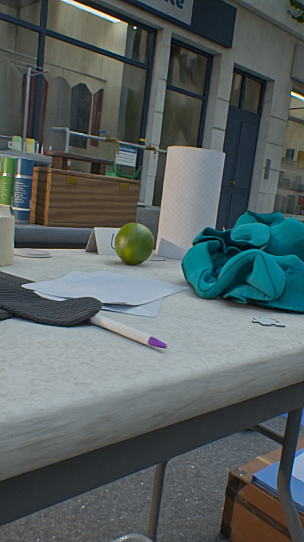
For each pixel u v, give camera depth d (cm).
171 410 36.8
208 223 102.4
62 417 29.9
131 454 40.8
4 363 34.8
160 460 43.5
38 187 141.3
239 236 76.2
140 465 41.8
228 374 40.8
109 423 32.7
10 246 72.0
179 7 667.5
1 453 27.5
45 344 39.9
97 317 46.5
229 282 64.6
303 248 72.5
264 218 83.0
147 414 35.0
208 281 71.5
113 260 89.8
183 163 99.4
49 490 35.6
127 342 43.0
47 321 45.2
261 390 44.9
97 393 31.9
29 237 133.6
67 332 43.8
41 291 57.2
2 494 32.9
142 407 34.5
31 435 28.6
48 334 42.5
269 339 49.5
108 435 32.8
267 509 115.9
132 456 40.9
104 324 45.7
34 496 34.8
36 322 45.6
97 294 58.9
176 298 63.6
